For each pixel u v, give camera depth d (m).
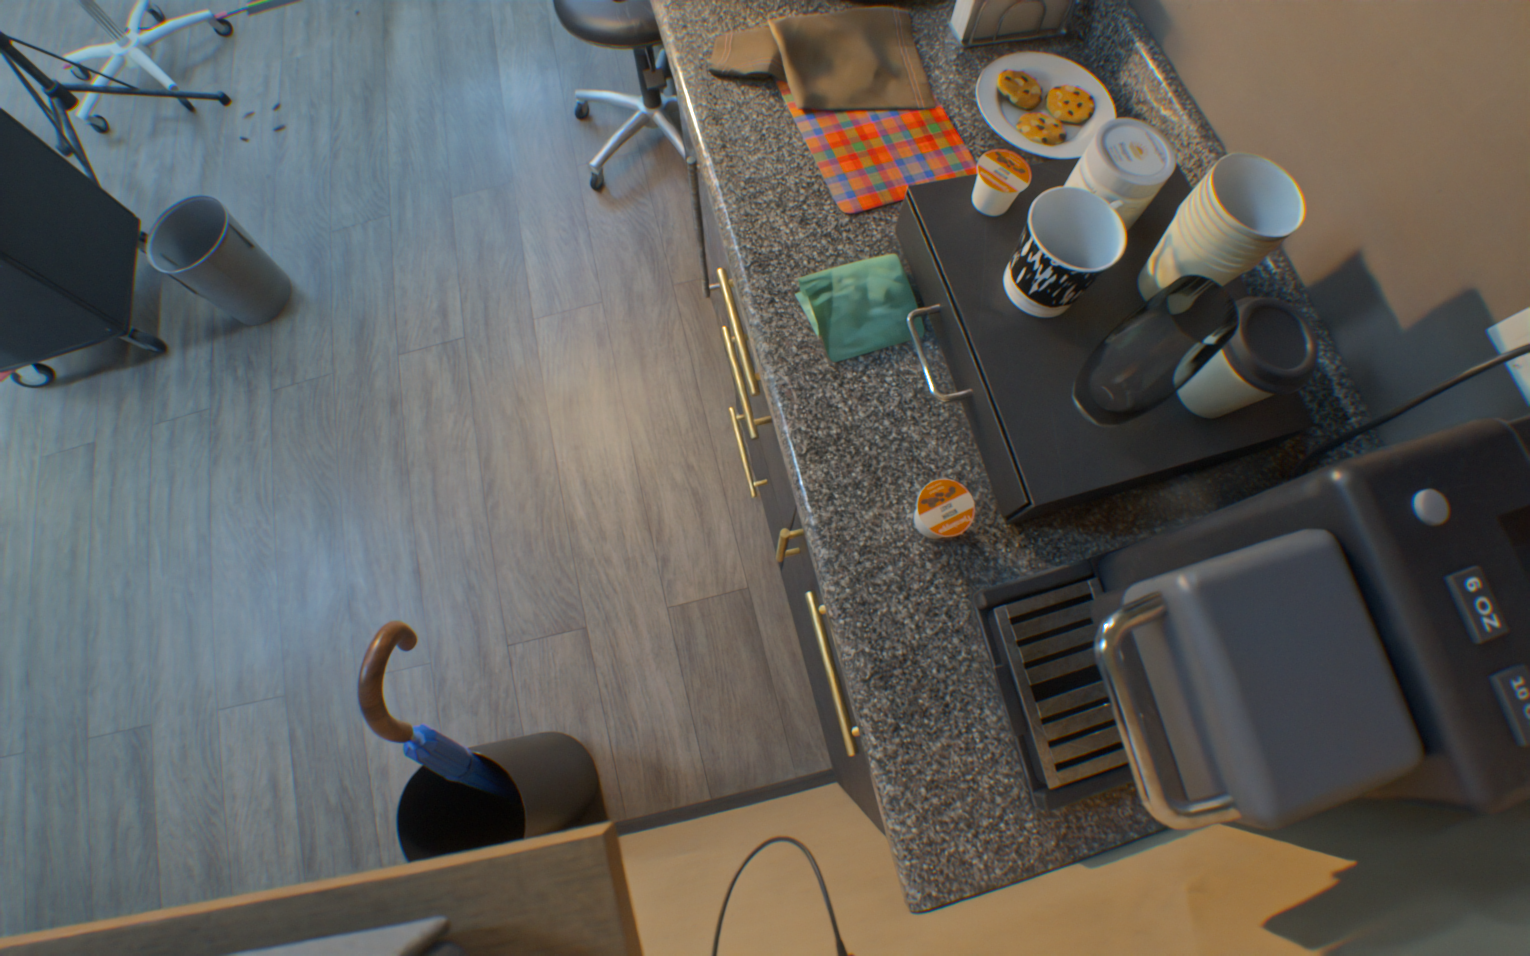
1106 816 0.557
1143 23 0.739
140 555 1.563
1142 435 0.580
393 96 1.977
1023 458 0.576
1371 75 0.504
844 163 0.758
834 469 0.655
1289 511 0.355
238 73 2.043
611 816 1.382
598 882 0.244
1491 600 0.290
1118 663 0.324
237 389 1.692
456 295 1.754
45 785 1.400
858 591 0.620
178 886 1.337
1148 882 0.464
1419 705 0.293
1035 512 0.601
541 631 1.498
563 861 0.246
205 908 0.244
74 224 1.479
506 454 1.621
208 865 1.351
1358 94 0.520
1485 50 0.418
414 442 1.635
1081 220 0.575
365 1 2.120
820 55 0.797
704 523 1.563
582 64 1.989
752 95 0.794
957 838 0.556
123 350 1.739
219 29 2.062
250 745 1.428
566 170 1.865
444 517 1.578
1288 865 0.415
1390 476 0.314
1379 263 0.544
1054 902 0.484
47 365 1.676
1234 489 0.640
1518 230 0.429
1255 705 0.295
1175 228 0.543
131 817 1.380
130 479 1.624
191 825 1.376
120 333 1.594
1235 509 0.404
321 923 0.240
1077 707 0.571
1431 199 0.485
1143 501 0.639
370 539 1.566
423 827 1.018
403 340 1.719
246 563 1.553
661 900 0.774
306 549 1.561
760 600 1.510
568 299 1.740
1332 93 0.543
